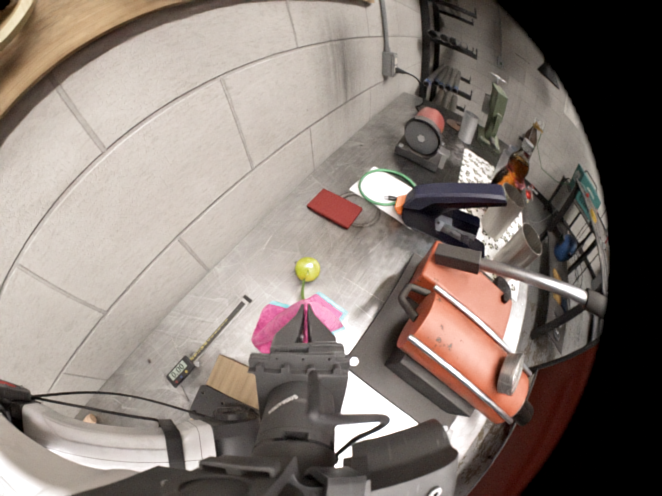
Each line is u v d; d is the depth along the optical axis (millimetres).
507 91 578
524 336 637
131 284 366
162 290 434
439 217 338
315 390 53
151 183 295
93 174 222
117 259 319
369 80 517
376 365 295
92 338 348
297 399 134
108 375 431
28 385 243
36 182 165
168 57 190
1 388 74
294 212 498
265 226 498
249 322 401
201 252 459
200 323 424
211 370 372
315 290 399
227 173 389
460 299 225
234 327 404
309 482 59
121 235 303
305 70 347
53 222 208
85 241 260
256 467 54
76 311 296
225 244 501
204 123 296
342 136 597
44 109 125
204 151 328
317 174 541
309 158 543
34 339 240
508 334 221
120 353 429
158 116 240
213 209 417
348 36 338
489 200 215
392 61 466
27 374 238
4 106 72
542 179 742
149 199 308
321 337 173
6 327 186
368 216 444
